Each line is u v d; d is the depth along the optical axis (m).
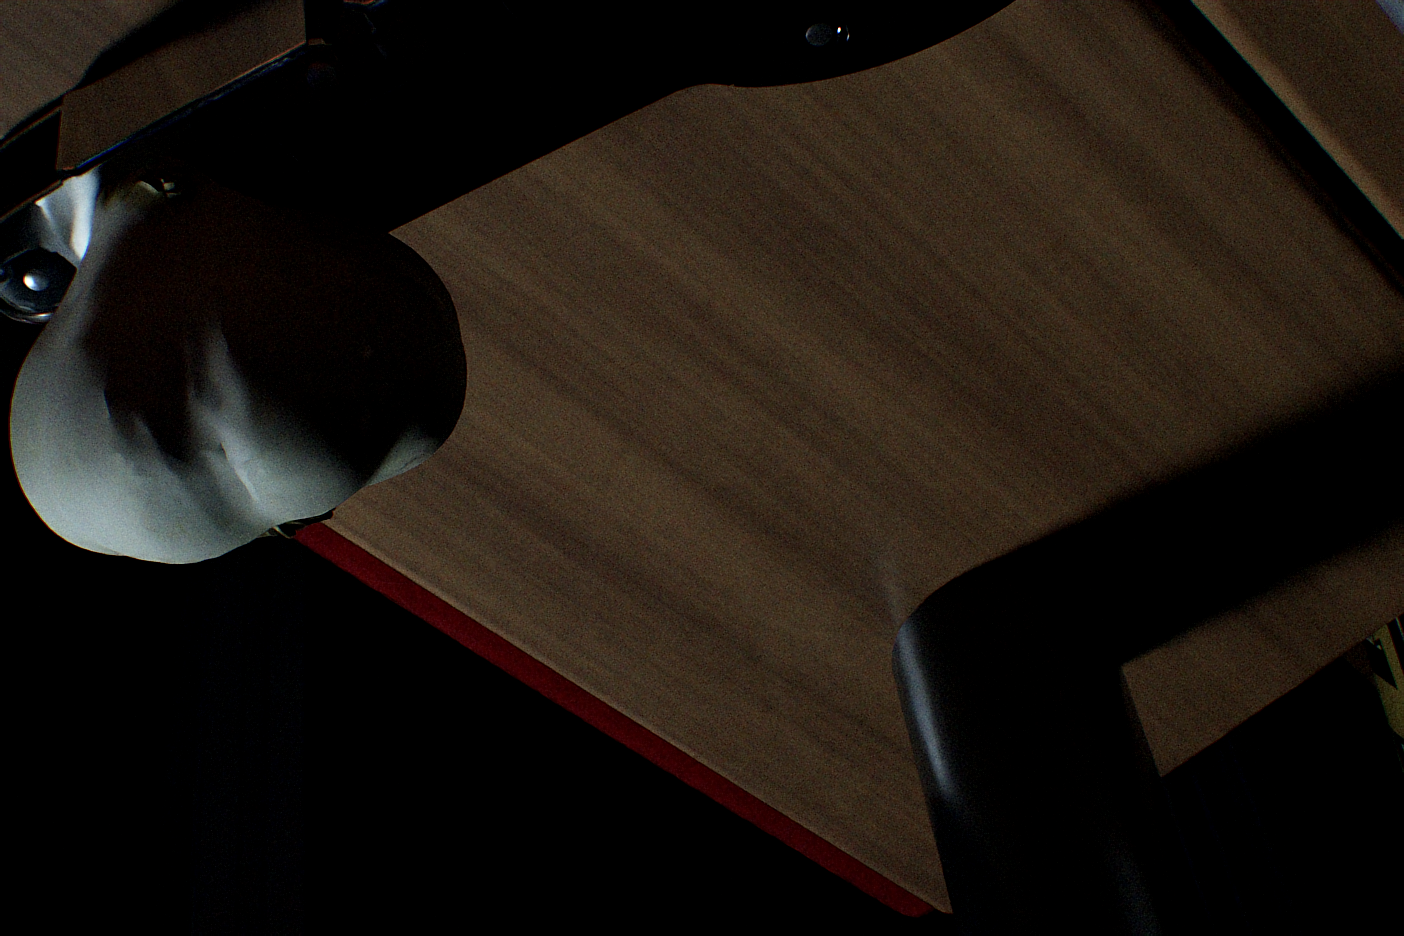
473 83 0.238
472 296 0.274
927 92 0.263
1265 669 0.337
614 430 0.291
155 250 0.218
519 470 0.293
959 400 0.294
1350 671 1.585
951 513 0.308
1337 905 1.775
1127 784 0.287
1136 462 0.306
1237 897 0.894
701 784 0.360
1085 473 0.306
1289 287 0.289
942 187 0.272
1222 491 0.311
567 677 0.320
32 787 1.497
